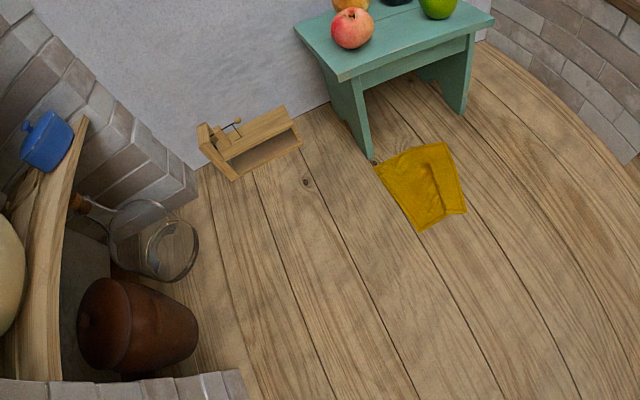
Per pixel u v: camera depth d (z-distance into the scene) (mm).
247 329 571
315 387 478
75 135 395
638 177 448
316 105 834
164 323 466
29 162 321
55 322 225
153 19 450
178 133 713
